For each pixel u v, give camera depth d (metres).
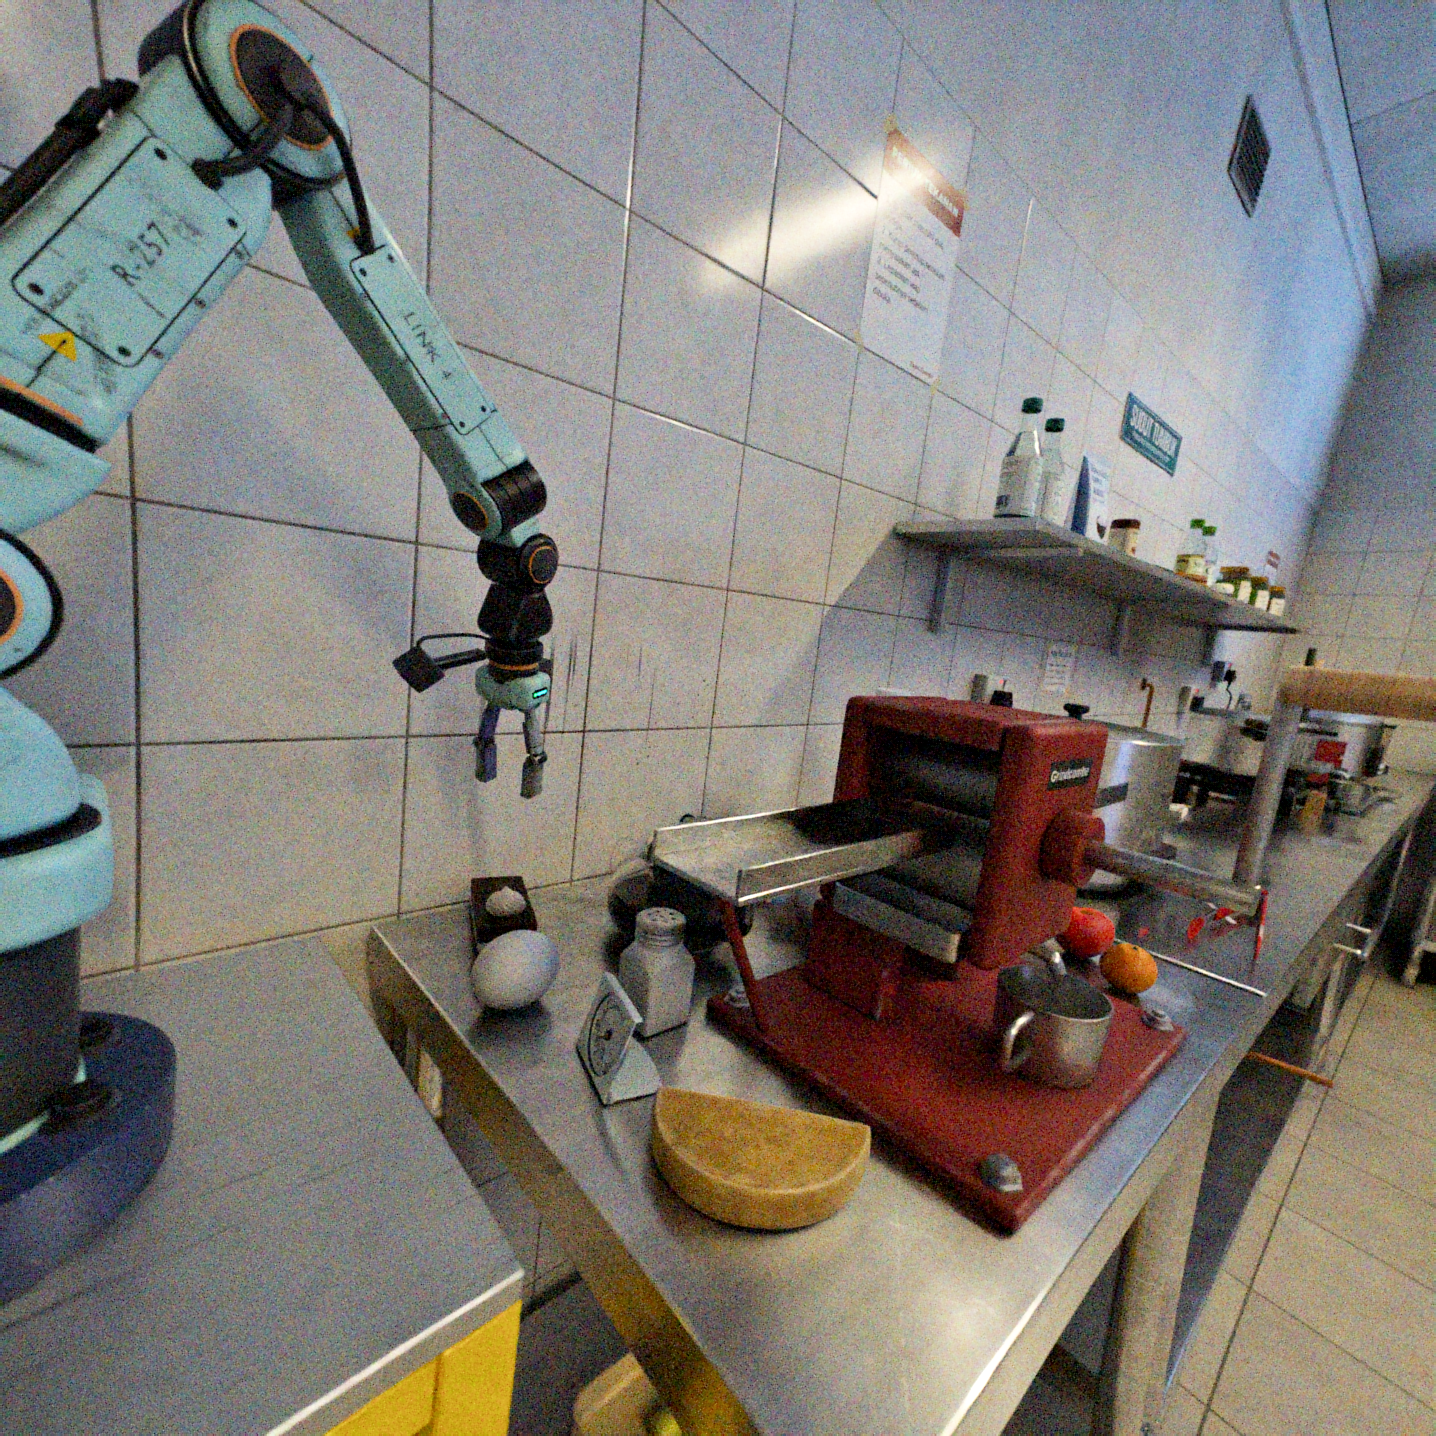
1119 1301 0.792
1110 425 1.632
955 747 0.595
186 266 0.324
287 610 0.603
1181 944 0.858
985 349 1.233
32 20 0.466
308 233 0.377
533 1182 0.446
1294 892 1.124
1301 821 1.710
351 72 0.570
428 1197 0.347
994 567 1.399
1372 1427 1.100
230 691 0.587
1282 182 2.040
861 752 0.599
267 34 0.330
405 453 0.642
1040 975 0.590
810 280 0.930
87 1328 0.283
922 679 1.299
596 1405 0.805
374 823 0.686
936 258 1.094
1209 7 1.521
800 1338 0.334
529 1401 0.809
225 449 0.556
